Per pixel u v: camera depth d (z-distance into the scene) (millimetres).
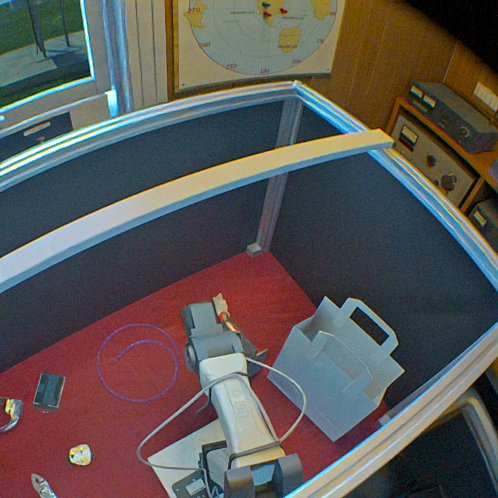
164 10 597
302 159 479
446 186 903
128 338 1023
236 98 573
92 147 546
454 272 559
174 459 903
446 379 381
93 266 851
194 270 1071
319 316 844
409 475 1503
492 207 1056
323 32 760
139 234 837
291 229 956
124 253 867
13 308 822
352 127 550
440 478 971
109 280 923
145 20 614
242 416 527
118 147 604
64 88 779
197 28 677
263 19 688
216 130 664
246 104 594
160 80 795
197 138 664
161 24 634
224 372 577
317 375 801
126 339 1022
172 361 999
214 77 845
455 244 525
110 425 946
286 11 655
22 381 989
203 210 868
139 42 670
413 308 706
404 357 803
